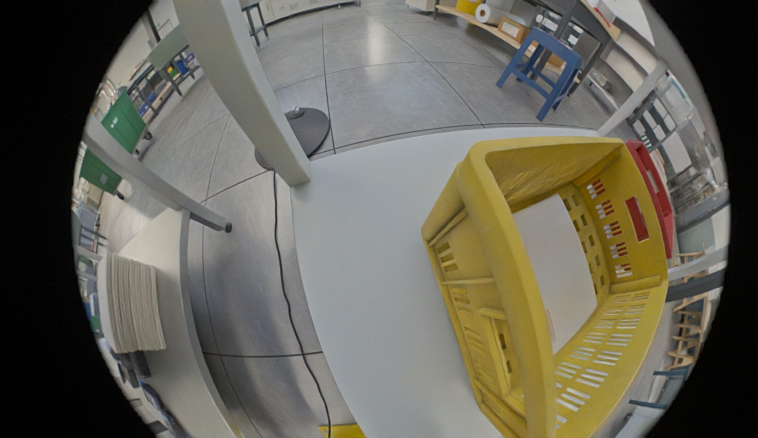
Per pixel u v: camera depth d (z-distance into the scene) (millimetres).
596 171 231
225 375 283
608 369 76
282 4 1333
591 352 129
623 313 135
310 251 234
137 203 415
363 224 252
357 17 1356
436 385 182
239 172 539
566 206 288
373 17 1348
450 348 202
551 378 53
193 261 405
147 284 142
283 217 495
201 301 363
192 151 572
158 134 658
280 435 229
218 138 600
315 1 1567
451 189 123
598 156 182
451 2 1326
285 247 466
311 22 1361
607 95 1170
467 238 132
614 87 1138
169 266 203
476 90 786
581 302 204
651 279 112
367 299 219
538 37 451
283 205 508
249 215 488
